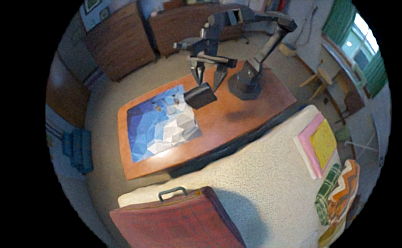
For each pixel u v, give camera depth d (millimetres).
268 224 253
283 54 1788
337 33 575
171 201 247
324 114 1195
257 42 1897
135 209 181
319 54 1227
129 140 432
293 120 500
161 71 1385
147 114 503
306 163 370
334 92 1217
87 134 764
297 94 1315
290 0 977
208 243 137
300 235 162
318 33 986
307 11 862
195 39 180
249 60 471
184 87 586
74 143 423
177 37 1220
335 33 599
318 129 370
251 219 273
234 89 581
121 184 685
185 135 468
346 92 910
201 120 504
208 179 359
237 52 1643
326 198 210
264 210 291
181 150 438
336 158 361
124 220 122
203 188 309
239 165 385
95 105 1088
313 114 502
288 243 150
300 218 235
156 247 92
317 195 265
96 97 1164
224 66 254
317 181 321
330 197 172
